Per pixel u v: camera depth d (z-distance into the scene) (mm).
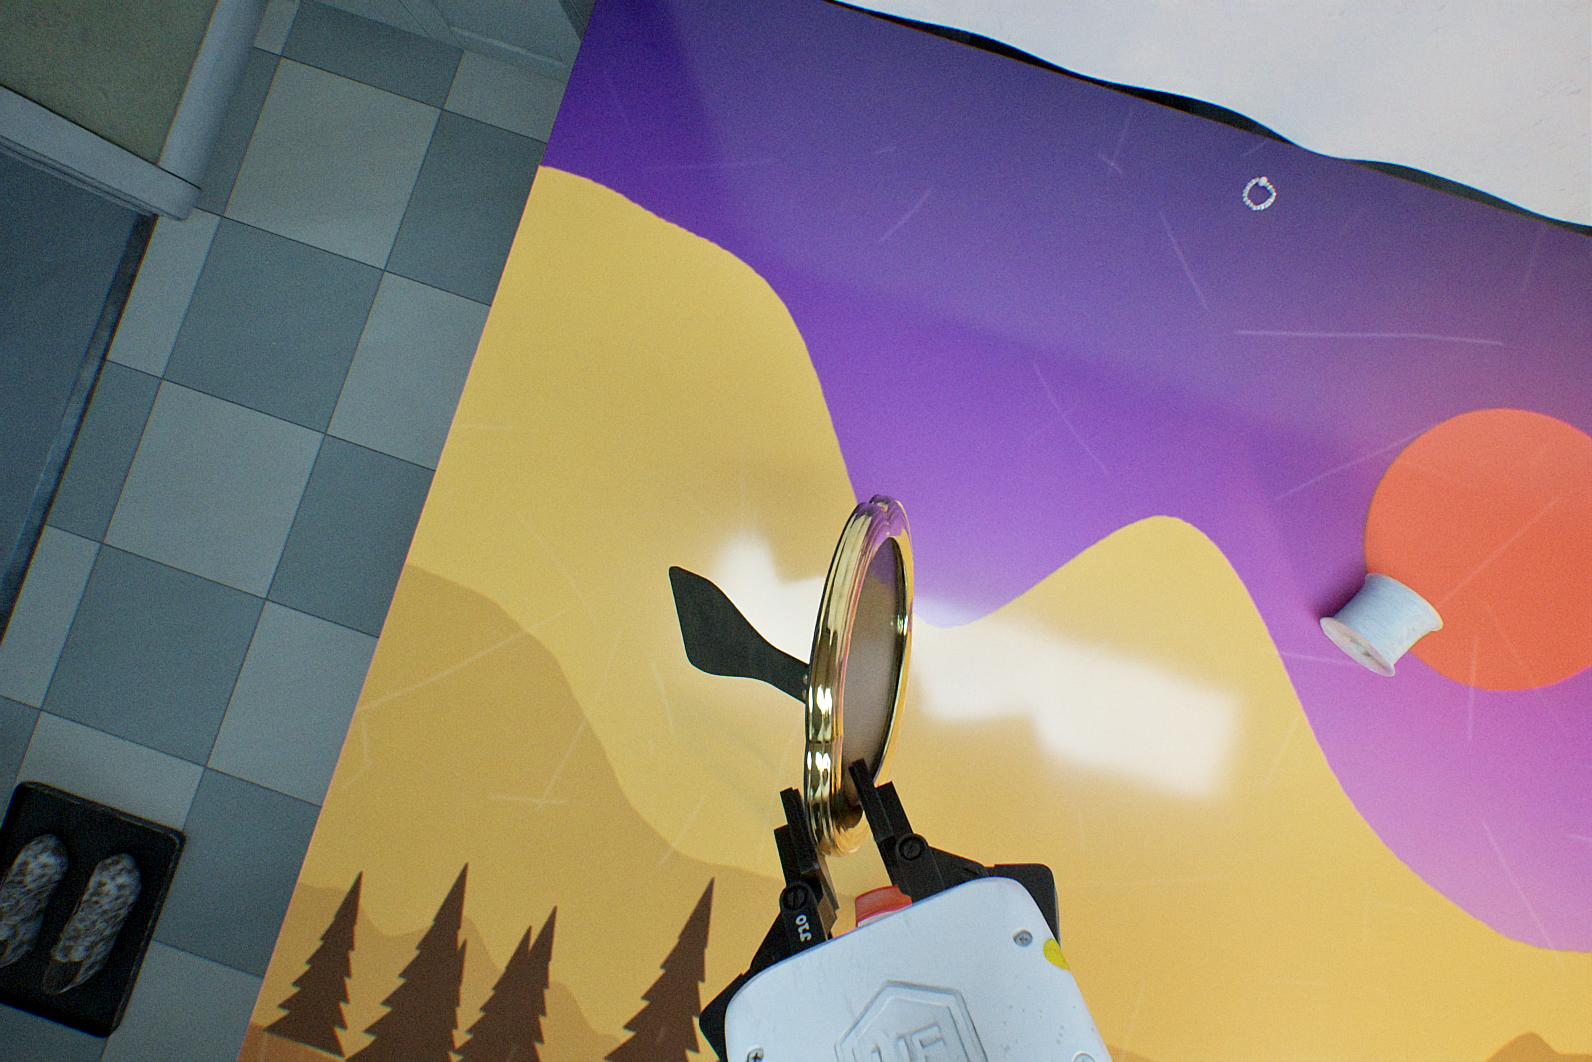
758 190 704
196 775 1432
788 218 703
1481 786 682
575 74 708
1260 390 695
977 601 691
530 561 694
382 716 691
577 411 698
